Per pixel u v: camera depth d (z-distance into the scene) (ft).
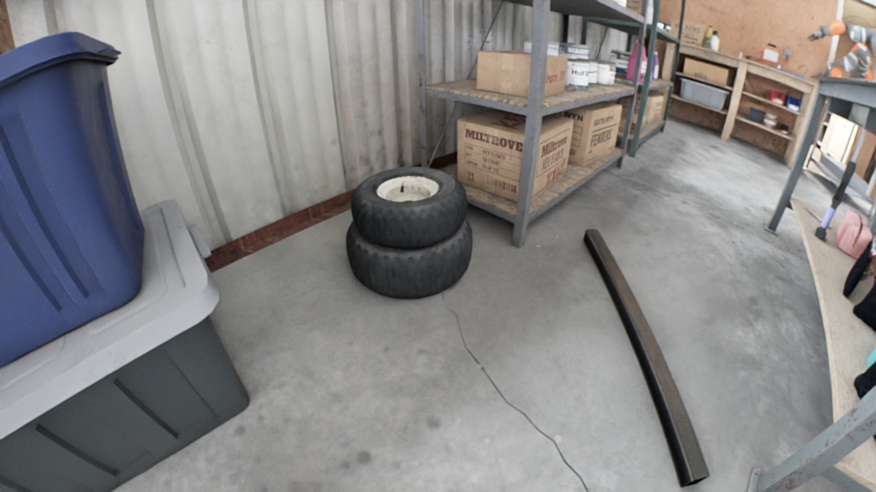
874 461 0.633
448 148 5.972
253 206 3.881
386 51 4.184
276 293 3.339
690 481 1.445
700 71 8.480
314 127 4.011
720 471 1.523
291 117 3.738
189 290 1.517
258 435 2.065
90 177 1.090
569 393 2.303
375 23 3.882
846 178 2.078
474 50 5.259
